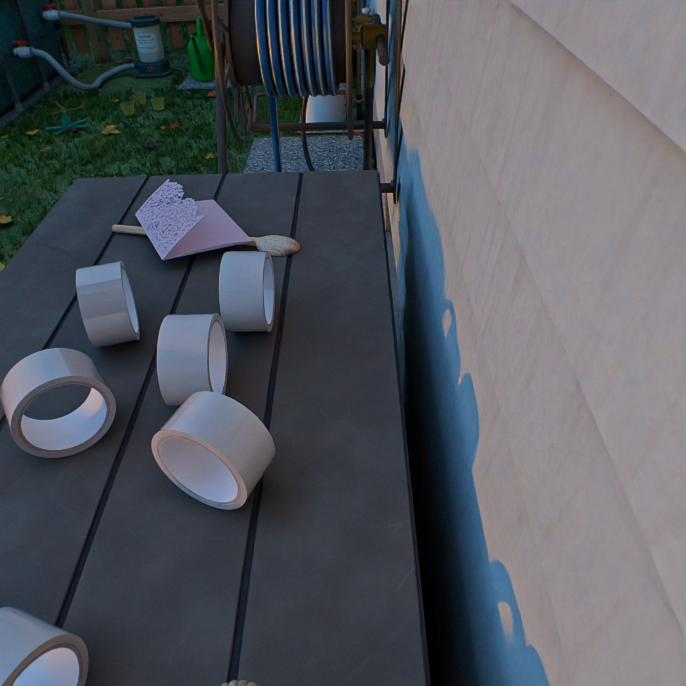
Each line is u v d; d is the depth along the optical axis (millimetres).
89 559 489
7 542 503
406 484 540
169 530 509
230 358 681
